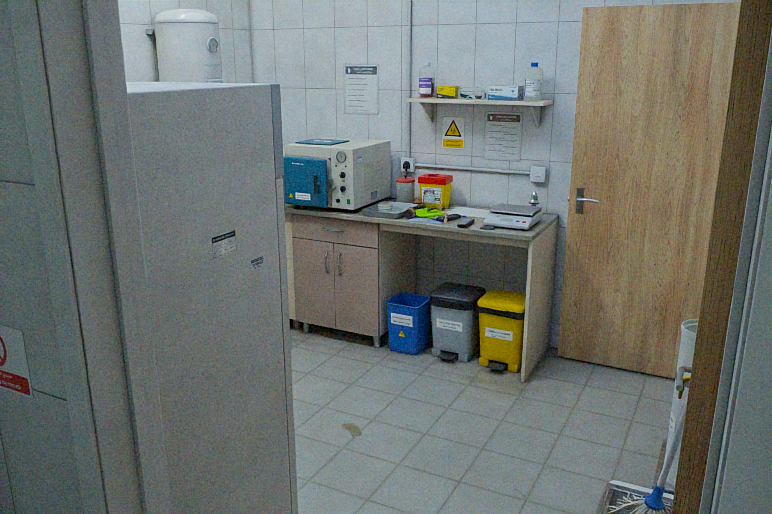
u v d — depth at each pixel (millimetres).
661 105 3631
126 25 3907
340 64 4617
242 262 1684
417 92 4411
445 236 3978
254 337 1768
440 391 3845
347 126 4713
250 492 1841
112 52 1153
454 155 4403
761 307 657
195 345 1569
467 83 4242
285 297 1876
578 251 4046
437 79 4326
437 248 4631
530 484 3001
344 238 4285
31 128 1085
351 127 4701
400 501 2889
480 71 4185
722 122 3512
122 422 1281
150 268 1415
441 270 4659
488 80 4176
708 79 3493
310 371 4096
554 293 4327
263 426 1856
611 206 3889
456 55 4229
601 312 4072
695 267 3754
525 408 3654
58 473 1324
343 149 4109
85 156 1132
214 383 1647
